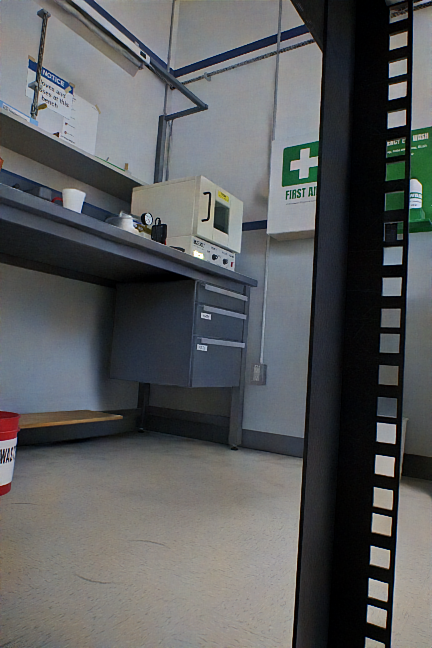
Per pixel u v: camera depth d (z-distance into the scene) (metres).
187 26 3.007
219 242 2.274
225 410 2.567
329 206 0.221
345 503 0.233
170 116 2.854
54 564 0.978
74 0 1.875
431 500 1.663
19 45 2.085
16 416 1.517
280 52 2.547
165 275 2.302
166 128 2.902
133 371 2.240
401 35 2.229
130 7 2.681
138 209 2.328
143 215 2.001
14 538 1.096
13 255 2.029
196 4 2.983
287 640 0.760
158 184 2.271
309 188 2.262
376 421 0.229
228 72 2.785
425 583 0.997
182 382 2.074
